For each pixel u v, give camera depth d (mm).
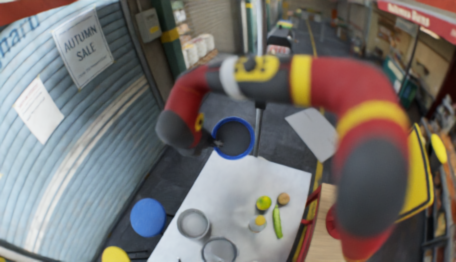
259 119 1062
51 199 699
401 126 66
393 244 583
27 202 432
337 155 129
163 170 1978
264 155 1943
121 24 1026
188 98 373
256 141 1249
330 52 3991
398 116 71
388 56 2238
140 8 1035
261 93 265
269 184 728
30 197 477
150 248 1299
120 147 1460
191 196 740
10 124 328
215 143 574
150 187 1827
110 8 839
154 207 998
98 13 765
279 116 2343
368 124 91
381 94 94
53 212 694
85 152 1075
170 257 534
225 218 649
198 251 553
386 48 2871
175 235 610
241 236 582
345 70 157
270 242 541
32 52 382
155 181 1880
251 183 747
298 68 210
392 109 78
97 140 1181
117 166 1464
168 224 1498
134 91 1460
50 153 726
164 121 356
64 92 777
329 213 549
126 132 1498
